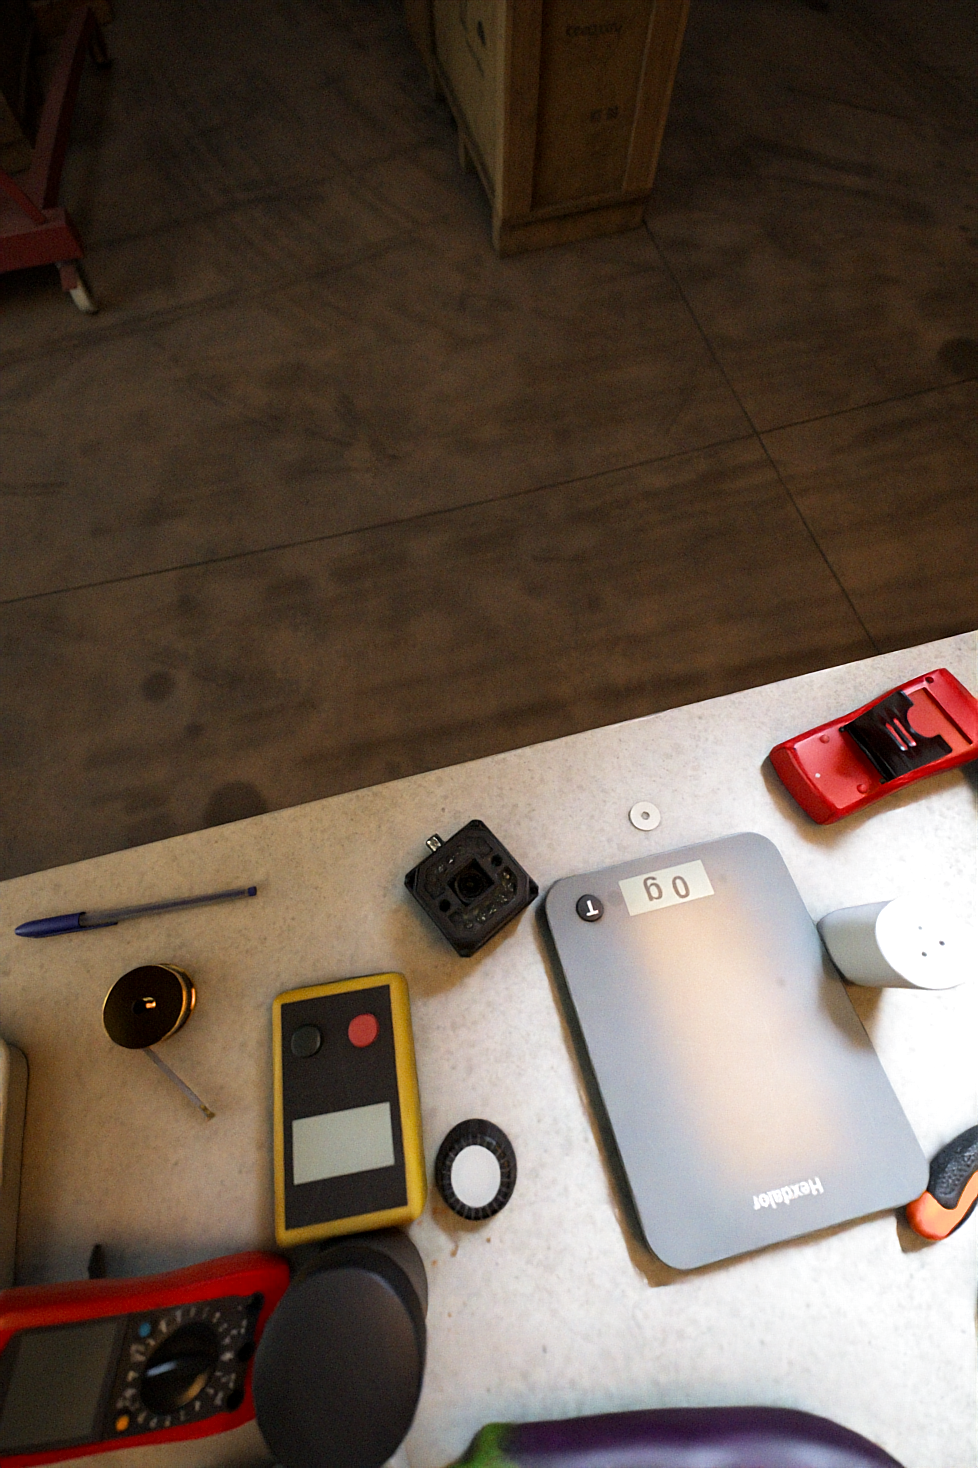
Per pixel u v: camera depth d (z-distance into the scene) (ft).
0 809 4.224
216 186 6.542
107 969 1.335
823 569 4.775
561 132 5.318
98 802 4.227
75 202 6.492
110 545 4.984
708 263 5.993
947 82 7.000
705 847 1.342
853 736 1.384
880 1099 1.173
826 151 6.540
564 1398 1.079
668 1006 1.231
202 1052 1.274
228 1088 1.250
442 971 1.316
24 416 5.472
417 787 1.465
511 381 5.540
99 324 5.859
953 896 1.356
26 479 5.228
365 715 4.423
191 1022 1.294
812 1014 1.224
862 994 1.290
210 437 5.369
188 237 6.269
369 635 4.660
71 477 5.231
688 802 1.439
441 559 4.895
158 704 4.482
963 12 7.721
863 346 5.569
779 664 4.499
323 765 4.291
